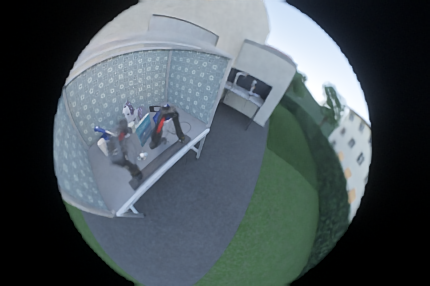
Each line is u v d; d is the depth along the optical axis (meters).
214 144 2.219
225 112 3.334
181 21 0.538
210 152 2.045
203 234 1.028
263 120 3.401
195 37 0.969
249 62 2.409
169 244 0.784
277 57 1.794
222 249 0.893
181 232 0.971
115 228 0.553
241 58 2.441
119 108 0.776
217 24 0.898
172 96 1.320
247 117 3.608
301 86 7.119
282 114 6.306
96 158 0.516
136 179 0.581
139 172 0.551
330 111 3.997
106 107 0.595
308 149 4.145
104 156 0.580
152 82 0.994
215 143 2.247
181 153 0.914
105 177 0.483
